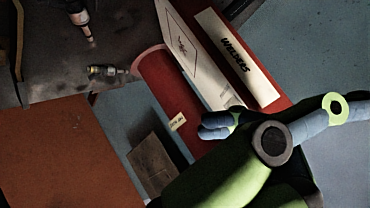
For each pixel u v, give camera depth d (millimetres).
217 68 197
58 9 198
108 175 1296
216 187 66
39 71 257
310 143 527
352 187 490
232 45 185
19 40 179
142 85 953
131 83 1011
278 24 495
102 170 1291
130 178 1364
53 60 254
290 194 70
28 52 222
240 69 180
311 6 440
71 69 291
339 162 494
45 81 280
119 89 1108
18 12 157
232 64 181
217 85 230
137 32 305
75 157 1237
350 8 398
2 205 489
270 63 536
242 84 177
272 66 535
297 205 68
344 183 500
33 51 225
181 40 256
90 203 1155
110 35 276
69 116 1347
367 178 463
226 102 237
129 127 1159
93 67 307
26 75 249
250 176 69
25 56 224
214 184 67
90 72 325
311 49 464
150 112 974
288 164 86
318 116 86
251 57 182
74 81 321
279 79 533
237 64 181
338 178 506
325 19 430
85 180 1203
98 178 1251
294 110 88
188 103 358
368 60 403
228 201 64
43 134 1199
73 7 189
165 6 232
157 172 922
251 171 70
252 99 174
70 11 192
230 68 180
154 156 902
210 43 185
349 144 468
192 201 65
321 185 539
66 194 1110
